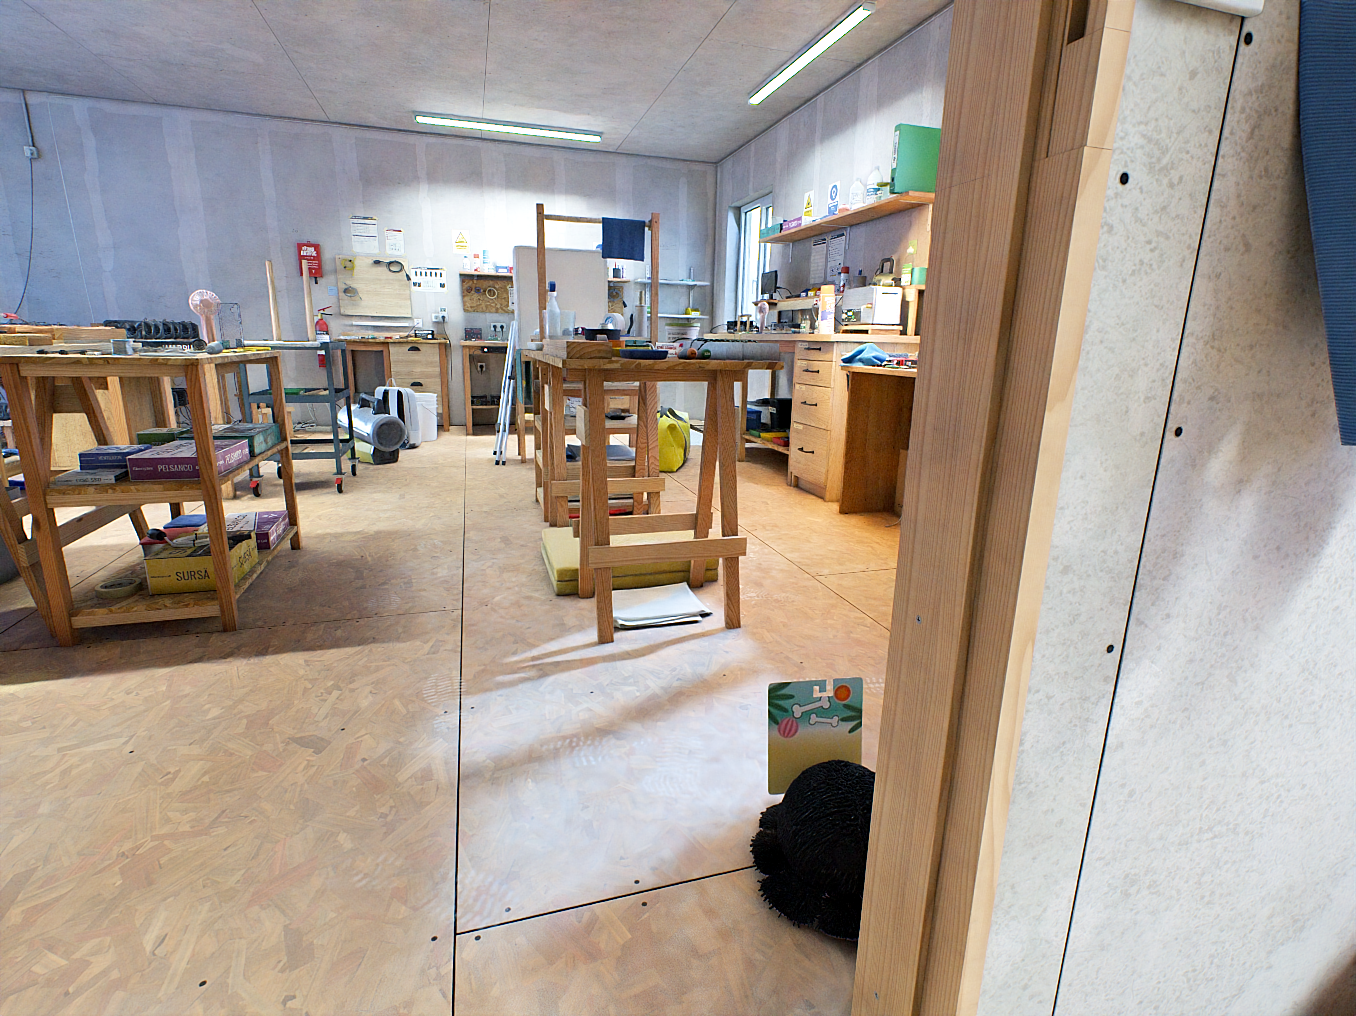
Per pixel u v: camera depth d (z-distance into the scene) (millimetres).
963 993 609
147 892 1037
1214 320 516
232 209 5490
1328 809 729
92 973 905
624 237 3000
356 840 1152
